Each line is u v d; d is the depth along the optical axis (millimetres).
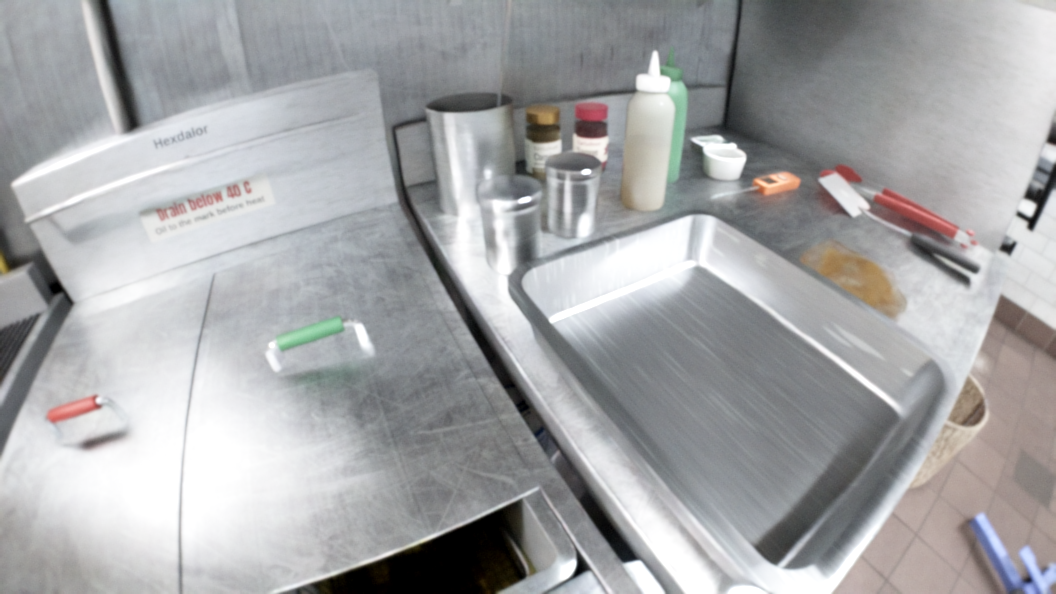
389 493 251
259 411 295
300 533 216
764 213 603
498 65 675
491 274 471
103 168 355
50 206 321
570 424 310
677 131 632
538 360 365
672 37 828
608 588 206
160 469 229
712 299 429
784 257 387
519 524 330
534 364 361
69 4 278
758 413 307
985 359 1381
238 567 186
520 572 342
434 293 441
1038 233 1321
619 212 597
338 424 295
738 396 322
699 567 213
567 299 406
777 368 346
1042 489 818
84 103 347
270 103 455
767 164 781
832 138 789
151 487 215
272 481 245
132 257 421
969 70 496
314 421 294
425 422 304
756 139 918
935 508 899
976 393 919
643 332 389
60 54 298
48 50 283
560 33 701
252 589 177
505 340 386
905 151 653
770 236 546
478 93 595
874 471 224
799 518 229
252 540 204
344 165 551
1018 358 1351
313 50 511
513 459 280
